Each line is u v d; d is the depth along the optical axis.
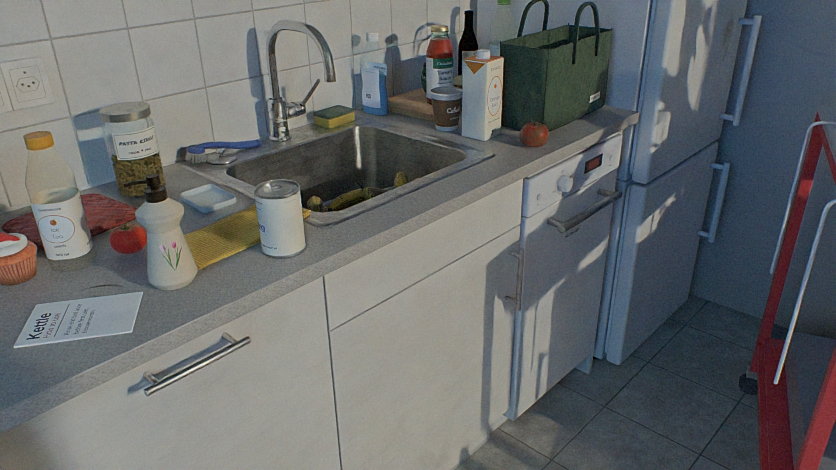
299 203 1.065
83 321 0.918
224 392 1.054
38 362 0.841
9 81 1.197
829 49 2.025
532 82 1.567
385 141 1.691
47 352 0.860
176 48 1.420
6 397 0.782
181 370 0.933
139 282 1.017
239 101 1.572
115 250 1.081
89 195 1.303
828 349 1.775
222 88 1.529
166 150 1.473
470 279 1.488
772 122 2.208
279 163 1.562
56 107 1.279
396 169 1.692
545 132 1.513
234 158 1.489
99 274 1.042
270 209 1.038
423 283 1.361
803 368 1.706
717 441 1.917
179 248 0.977
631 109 1.828
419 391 1.473
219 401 1.052
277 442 1.181
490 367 1.683
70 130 1.311
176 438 1.011
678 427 1.970
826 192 2.167
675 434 1.945
